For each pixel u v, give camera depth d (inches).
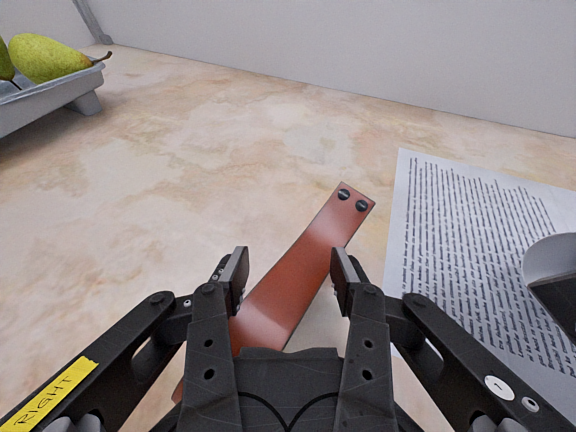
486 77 13.61
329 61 15.97
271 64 17.59
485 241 9.04
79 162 10.79
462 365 2.31
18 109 9.96
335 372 2.24
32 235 8.23
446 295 7.57
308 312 7.03
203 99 15.31
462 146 13.27
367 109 15.57
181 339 3.27
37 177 10.05
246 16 15.59
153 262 7.81
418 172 11.55
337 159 11.92
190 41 18.46
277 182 10.60
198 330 2.45
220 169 10.97
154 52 20.37
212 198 9.78
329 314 7.02
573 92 12.78
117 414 2.39
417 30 13.05
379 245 8.69
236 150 11.97
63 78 10.68
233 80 17.46
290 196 10.08
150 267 7.69
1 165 10.41
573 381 6.22
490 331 6.93
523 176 11.79
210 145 12.14
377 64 15.08
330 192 10.36
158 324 2.90
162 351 3.17
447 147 13.13
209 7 15.97
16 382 5.64
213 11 16.08
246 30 16.30
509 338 6.83
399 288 7.64
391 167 11.72
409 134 13.81
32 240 8.10
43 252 7.84
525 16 11.23
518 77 13.10
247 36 16.60
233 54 18.04
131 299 7.01
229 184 10.36
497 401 1.99
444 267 8.23
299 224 9.13
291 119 14.24
